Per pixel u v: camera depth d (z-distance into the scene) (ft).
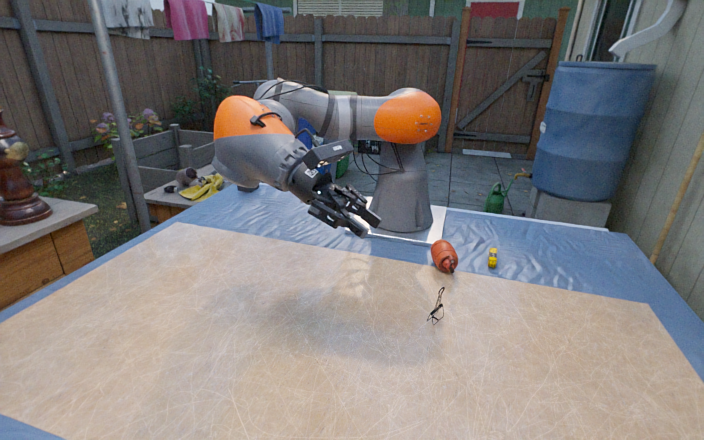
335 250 3.683
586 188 7.922
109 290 2.993
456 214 4.586
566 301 3.017
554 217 8.437
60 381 2.180
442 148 16.797
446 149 16.931
